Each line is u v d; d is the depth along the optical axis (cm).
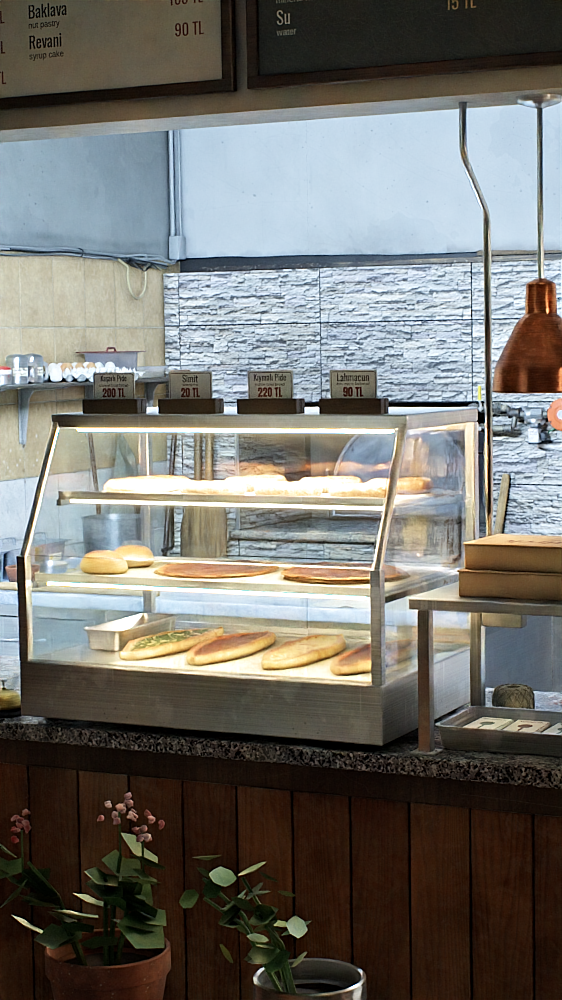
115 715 379.5
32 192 670.6
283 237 741.3
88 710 382.2
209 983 378.7
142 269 733.5
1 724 389.9
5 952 399.6
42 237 676.8
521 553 346.9
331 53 355.6
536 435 682.9
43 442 679.9
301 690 361.0
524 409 692.7
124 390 393.5
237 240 750.1
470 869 352.8
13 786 395.3
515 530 697.9
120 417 389.7
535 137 694.1
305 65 358.1
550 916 346.1
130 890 238.8
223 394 745.9
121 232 725.0
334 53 355.3
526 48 339.2
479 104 360.9
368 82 354.4
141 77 373.5
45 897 241.9
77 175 696.5
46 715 386.7
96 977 240.8
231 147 748.0
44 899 239.7
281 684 362.7
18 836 395.8
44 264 678.1
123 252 726.6
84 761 386.1
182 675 372.1
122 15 374.3
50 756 389.6
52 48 381.8
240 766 370.5
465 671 392.8
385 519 356.0
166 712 374.3
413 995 359.2
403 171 717.5
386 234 722.5
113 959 244.4
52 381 678.6
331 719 358.7
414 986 359.0
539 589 344.9
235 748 366.5
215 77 366.5
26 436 670.2
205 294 745.8
